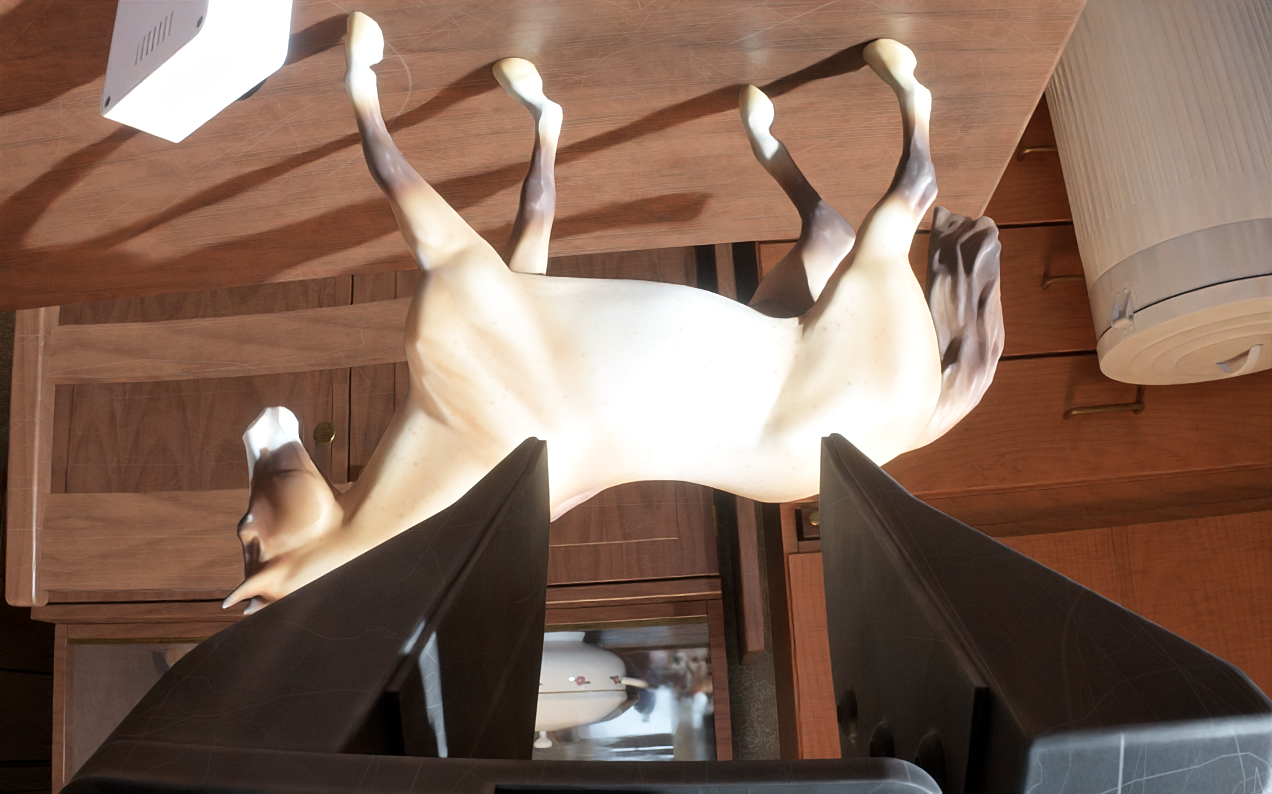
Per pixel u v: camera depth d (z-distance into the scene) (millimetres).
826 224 310
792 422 260
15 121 316
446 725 95
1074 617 88
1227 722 70
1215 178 1110
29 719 3889
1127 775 71
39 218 380
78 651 1585
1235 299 1073
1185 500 1391
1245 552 1343
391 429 264
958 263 313
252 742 73
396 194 264
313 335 838
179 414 1562
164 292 456
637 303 262
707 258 1976
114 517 814
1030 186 1511
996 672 80
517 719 124
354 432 1534
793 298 301
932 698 91
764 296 302
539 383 256
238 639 89
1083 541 1368
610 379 258
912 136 298
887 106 344
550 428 256
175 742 73
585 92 329
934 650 90
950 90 335
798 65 319
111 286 445
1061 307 1458
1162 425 1400
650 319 260
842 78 327
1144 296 1153
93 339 841
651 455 264
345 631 90
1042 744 71
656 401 258
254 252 424
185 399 1568
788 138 362
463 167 370
